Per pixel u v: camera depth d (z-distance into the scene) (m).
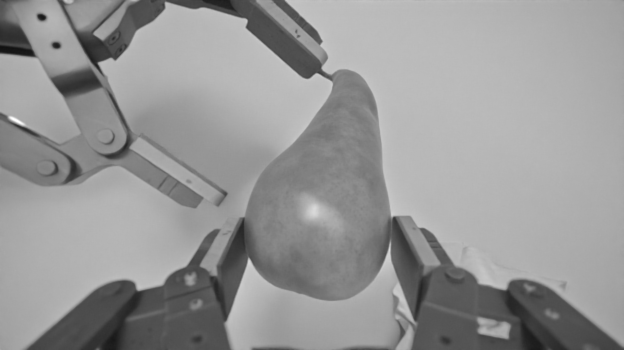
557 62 0.406
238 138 0.361
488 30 0.419
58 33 0.103
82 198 0.334
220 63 0.392
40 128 0.358
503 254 0.328
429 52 0.405
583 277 0.323
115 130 0.112
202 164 0.350
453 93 0.387
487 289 0.096
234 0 0.141
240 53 0.397
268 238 0.112
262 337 0.298
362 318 0.305
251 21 0.144
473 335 0.068
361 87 0.167
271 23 0.136
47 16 0.103
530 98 0.388
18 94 0.370
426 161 0.358
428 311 0.074
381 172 0.132
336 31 0.412
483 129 0.373
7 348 0.290
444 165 0.357
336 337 0.299
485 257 0.285
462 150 0.364
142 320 0.088
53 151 0.106
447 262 0.109
